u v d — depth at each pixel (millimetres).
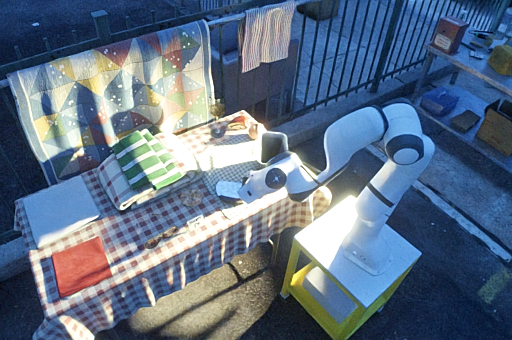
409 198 2519
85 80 1463
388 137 987
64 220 1422
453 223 2359
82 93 1500
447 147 2922
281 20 1889
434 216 2403
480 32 2795
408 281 2056
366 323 1880
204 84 1849
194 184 1604
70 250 1337
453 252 2194
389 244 1507
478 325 1847
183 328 1857
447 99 2824
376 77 3131
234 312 1926
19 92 1333
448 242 2249
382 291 1353
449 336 1812
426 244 2241
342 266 1433
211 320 1892
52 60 1528
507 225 2341
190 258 1426
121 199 1448
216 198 1547
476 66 2365
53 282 1249
